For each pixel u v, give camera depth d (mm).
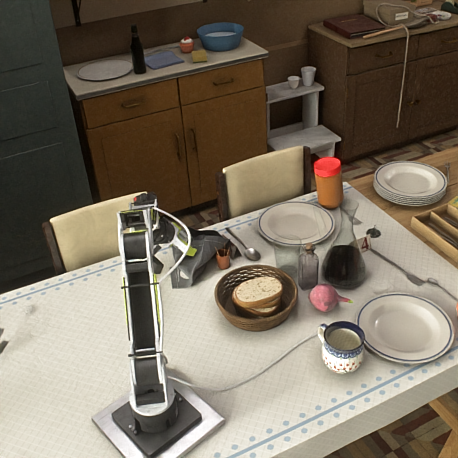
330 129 3491
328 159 1837
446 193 1925
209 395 1301
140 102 2668
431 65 3403
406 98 3448
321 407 1259
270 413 1254
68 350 1432
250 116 3017
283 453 1177
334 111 3390
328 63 3293
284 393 1295
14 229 2589
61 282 1647
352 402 1265
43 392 1327
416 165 1991
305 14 3326
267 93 2987
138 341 1208
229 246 1697
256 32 3245
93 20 2806
